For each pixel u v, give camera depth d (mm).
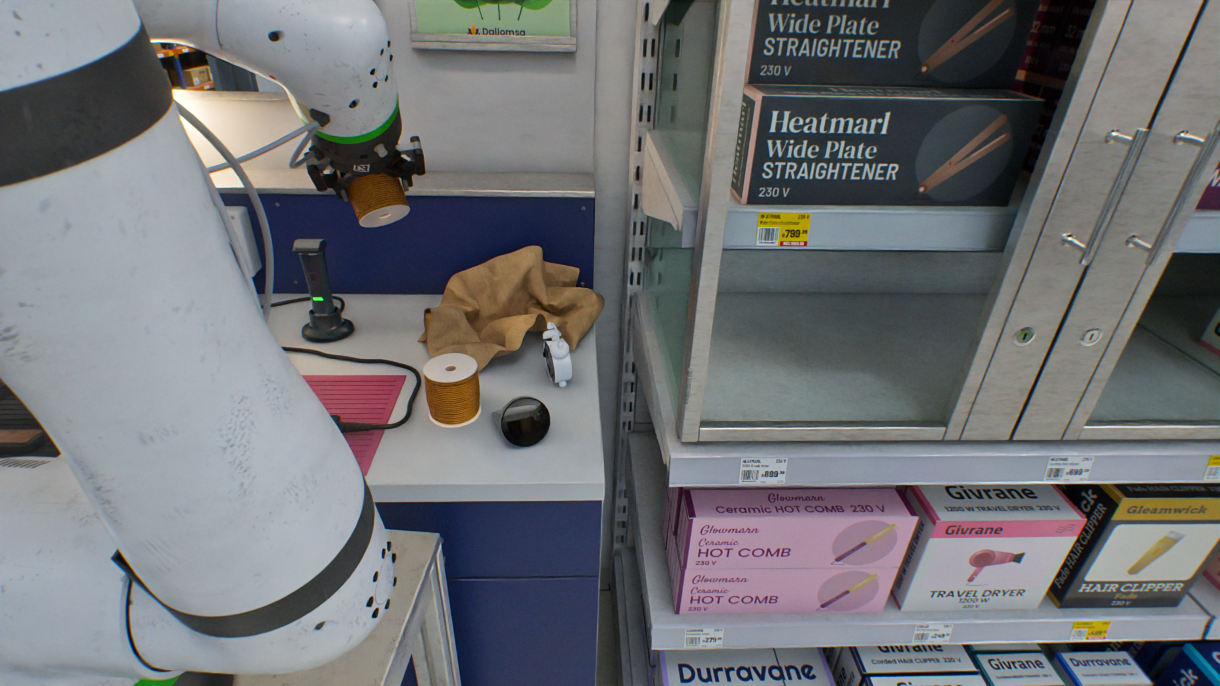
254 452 296
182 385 257
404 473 761
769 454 806
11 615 371
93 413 246
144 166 213
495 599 872
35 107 180
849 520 896
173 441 267
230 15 519
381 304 1136
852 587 968
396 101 649
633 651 1320
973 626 995
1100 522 934
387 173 797
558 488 759
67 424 250
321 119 589
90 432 253
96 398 242
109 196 205
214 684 528
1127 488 915
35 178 188
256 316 294
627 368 1392
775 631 982
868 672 1042
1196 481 844
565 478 761
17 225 192
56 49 180
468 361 846
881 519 897
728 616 989
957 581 971
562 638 920
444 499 761
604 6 1056
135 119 206
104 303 220
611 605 1643
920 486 965
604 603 1648
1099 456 826
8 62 172
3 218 189
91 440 256
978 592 986
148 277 227
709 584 956
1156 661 1162
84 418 248
